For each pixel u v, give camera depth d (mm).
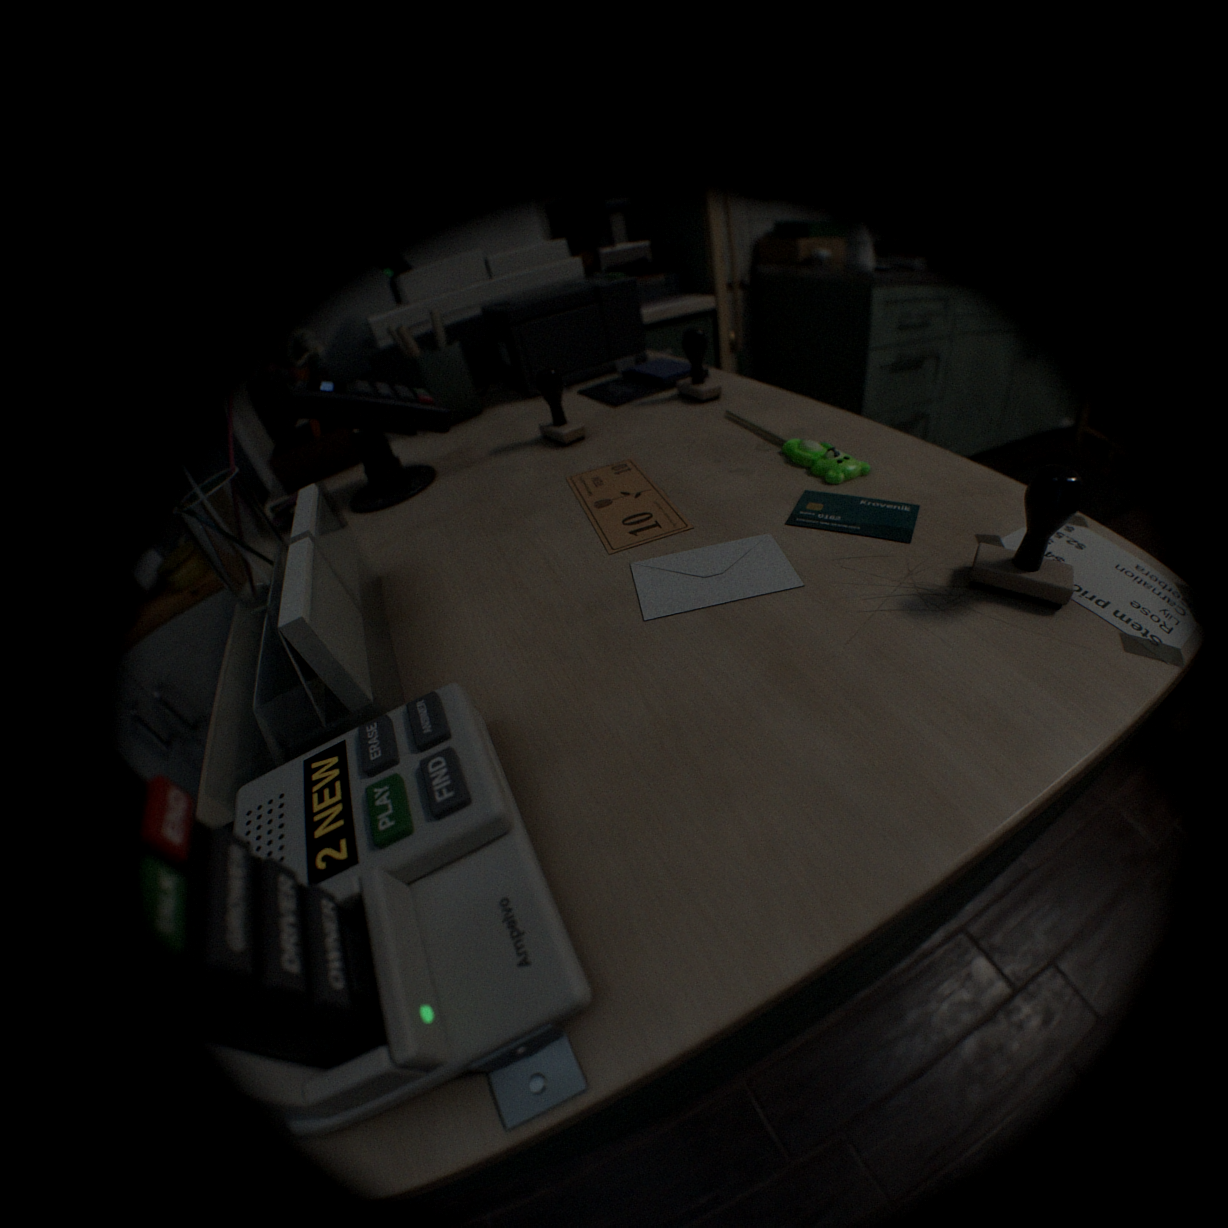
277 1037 105
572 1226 745
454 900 178
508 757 241
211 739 286
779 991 162
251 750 273
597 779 225
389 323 621
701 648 270
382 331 624
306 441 588
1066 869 1007
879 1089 824
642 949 175
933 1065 832
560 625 301
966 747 208
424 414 432
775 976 163
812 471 379
